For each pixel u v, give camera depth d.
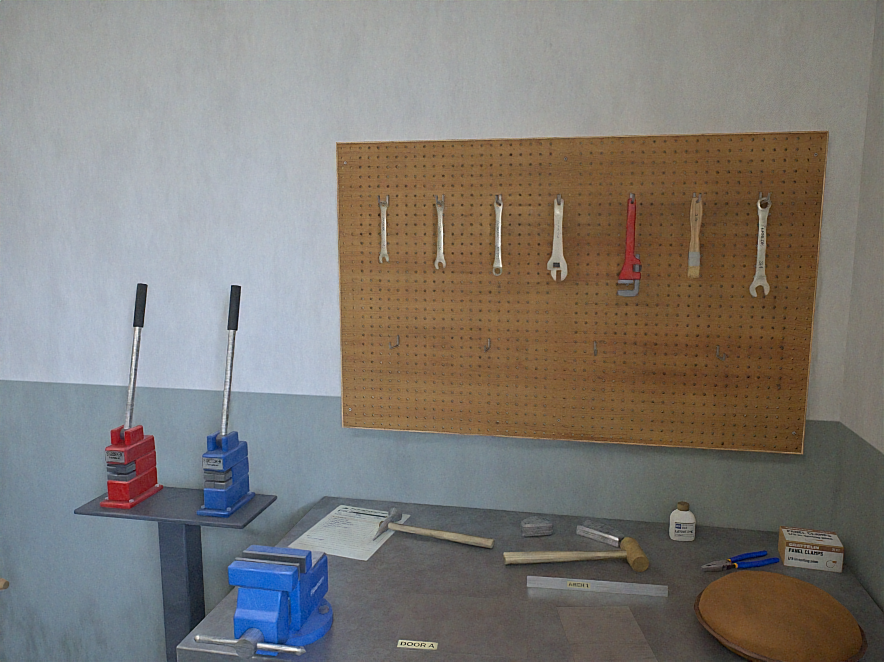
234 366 2.034
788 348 1.710
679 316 1.748
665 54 1.688
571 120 1.752
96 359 2.120
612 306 1.777
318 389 1.993
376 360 1.921
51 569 2.268
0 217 2.112
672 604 1.439
